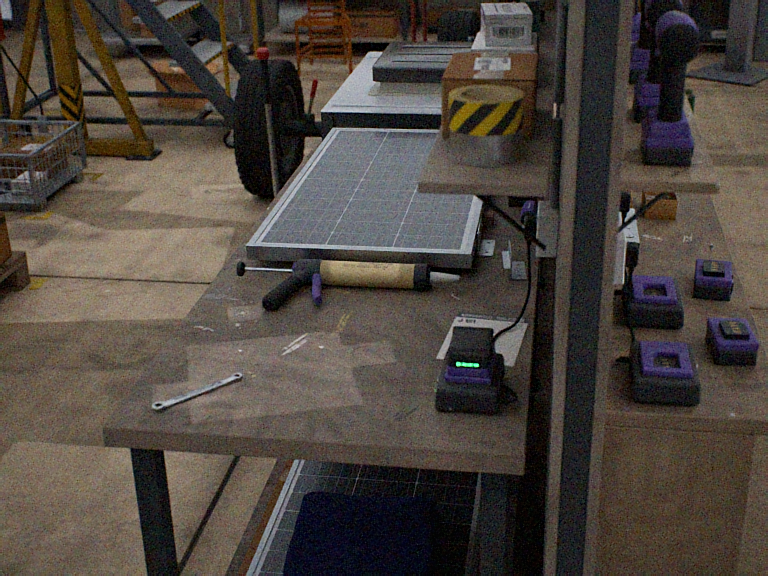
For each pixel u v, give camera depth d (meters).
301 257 2.423
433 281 2.320
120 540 2.948
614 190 1.507
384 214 2.602
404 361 2.039
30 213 5.384
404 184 2.806
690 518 1.841
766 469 3.195
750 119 6.686
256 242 2.453
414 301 2.285
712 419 1.758
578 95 1.461
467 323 2.180
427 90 3.562
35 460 3.322
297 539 2.399
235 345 2.115
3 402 3.655
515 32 2.049
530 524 2.975
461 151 1.639
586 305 1.582
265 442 1.805
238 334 2.159
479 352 1.838
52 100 7.505
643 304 2.044
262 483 3.183
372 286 2.340
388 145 3.133
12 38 9.626
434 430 1.812
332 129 3.296
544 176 1.587
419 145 3.126
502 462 1.748
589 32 1.424
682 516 1.841
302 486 2.718
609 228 1.530
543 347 3.941
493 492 1.819
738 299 2.166
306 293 2.335
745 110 6.882
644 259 2.366
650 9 1.805
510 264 2.364
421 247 2.402
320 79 7.919
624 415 1.781
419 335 2.138
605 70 1.441
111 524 3.015
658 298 2.041
